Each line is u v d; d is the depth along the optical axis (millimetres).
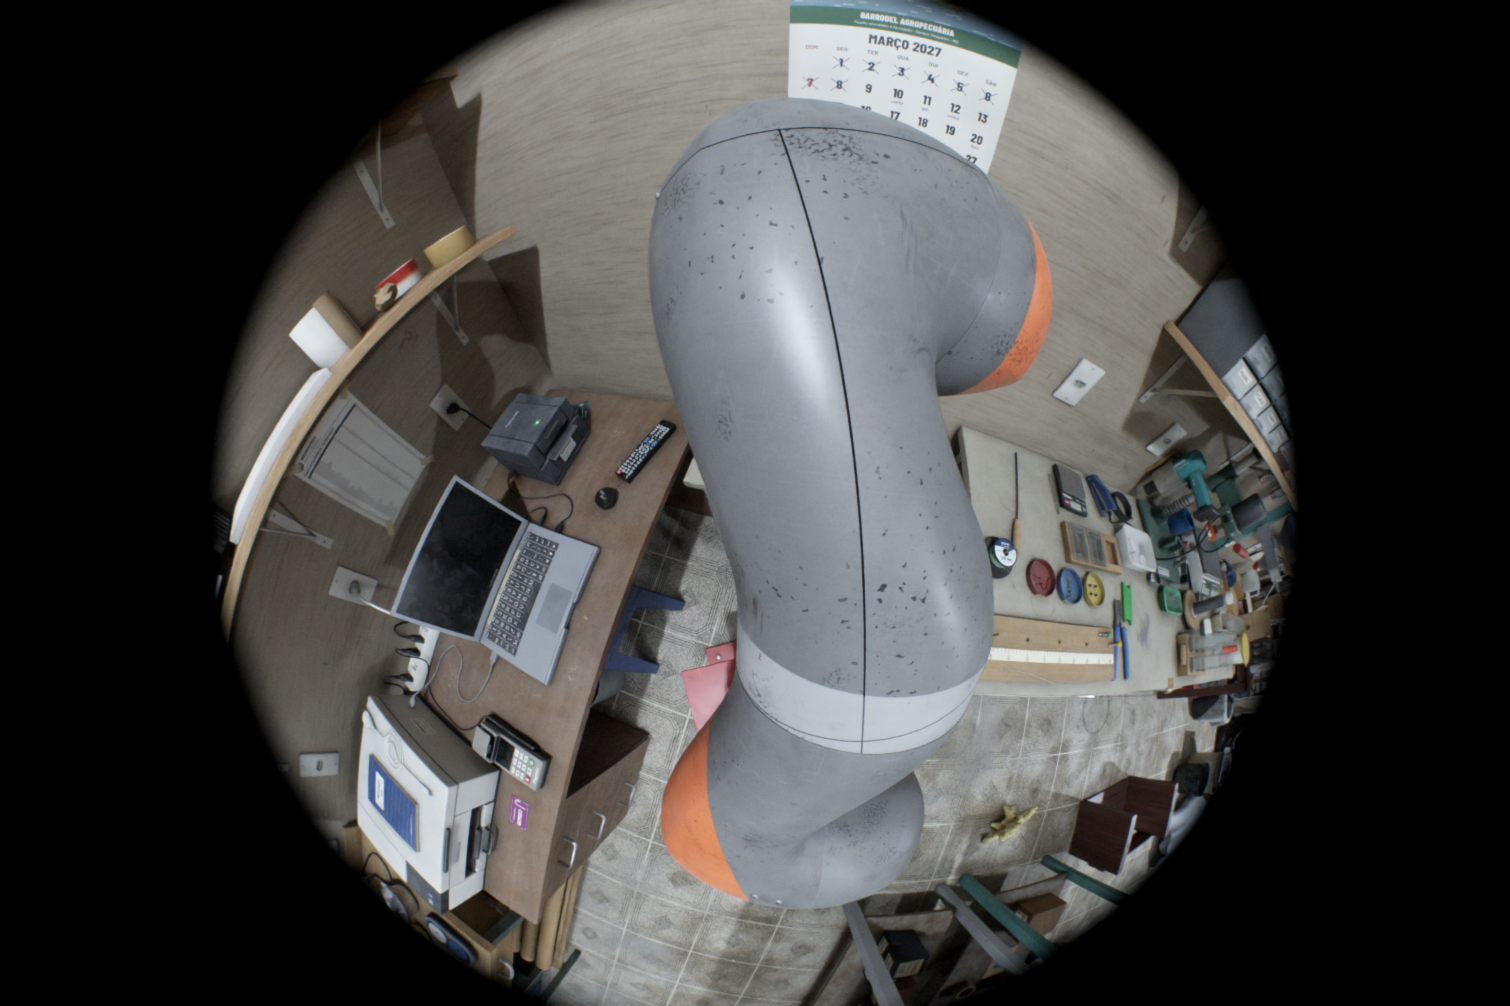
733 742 135
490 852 282
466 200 327
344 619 318
